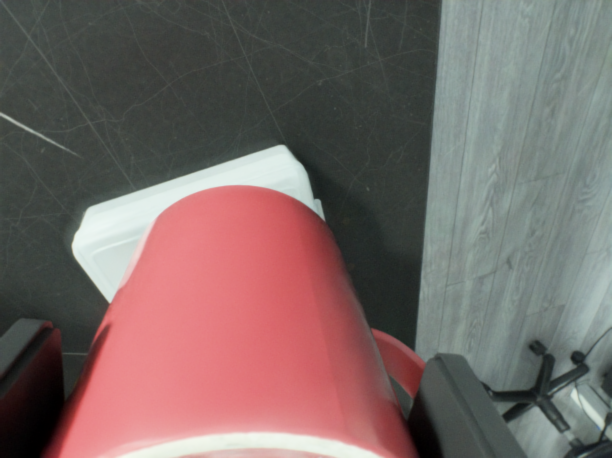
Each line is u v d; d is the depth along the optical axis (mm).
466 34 978
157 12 155
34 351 79
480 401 83
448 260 1411
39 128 168
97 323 231
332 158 209
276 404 67
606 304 1839
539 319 1771
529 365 1981
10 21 146
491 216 1343
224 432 62
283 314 88
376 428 73
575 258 1588
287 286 98
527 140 1204
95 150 178
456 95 1062
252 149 196
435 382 93
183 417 64
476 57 1017
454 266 1436
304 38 174
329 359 81
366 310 282
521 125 1168
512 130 1170
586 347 2022
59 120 168
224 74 174
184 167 192
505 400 1874
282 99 186
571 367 2104
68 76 160
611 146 1302
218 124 185
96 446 64
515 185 1293
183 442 62
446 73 1021
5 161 172
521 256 1499
